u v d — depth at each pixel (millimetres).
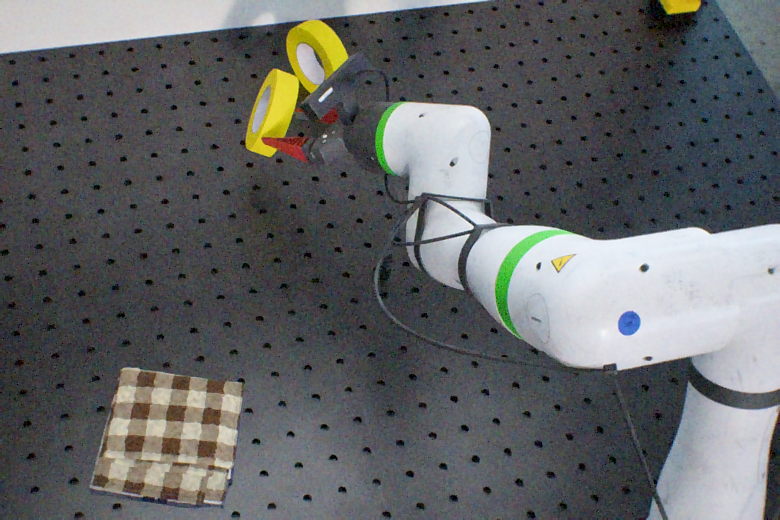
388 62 1897
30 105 1731
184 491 1394
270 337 1552
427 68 1902
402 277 1643
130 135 1725
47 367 1477
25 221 1605
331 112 1522
